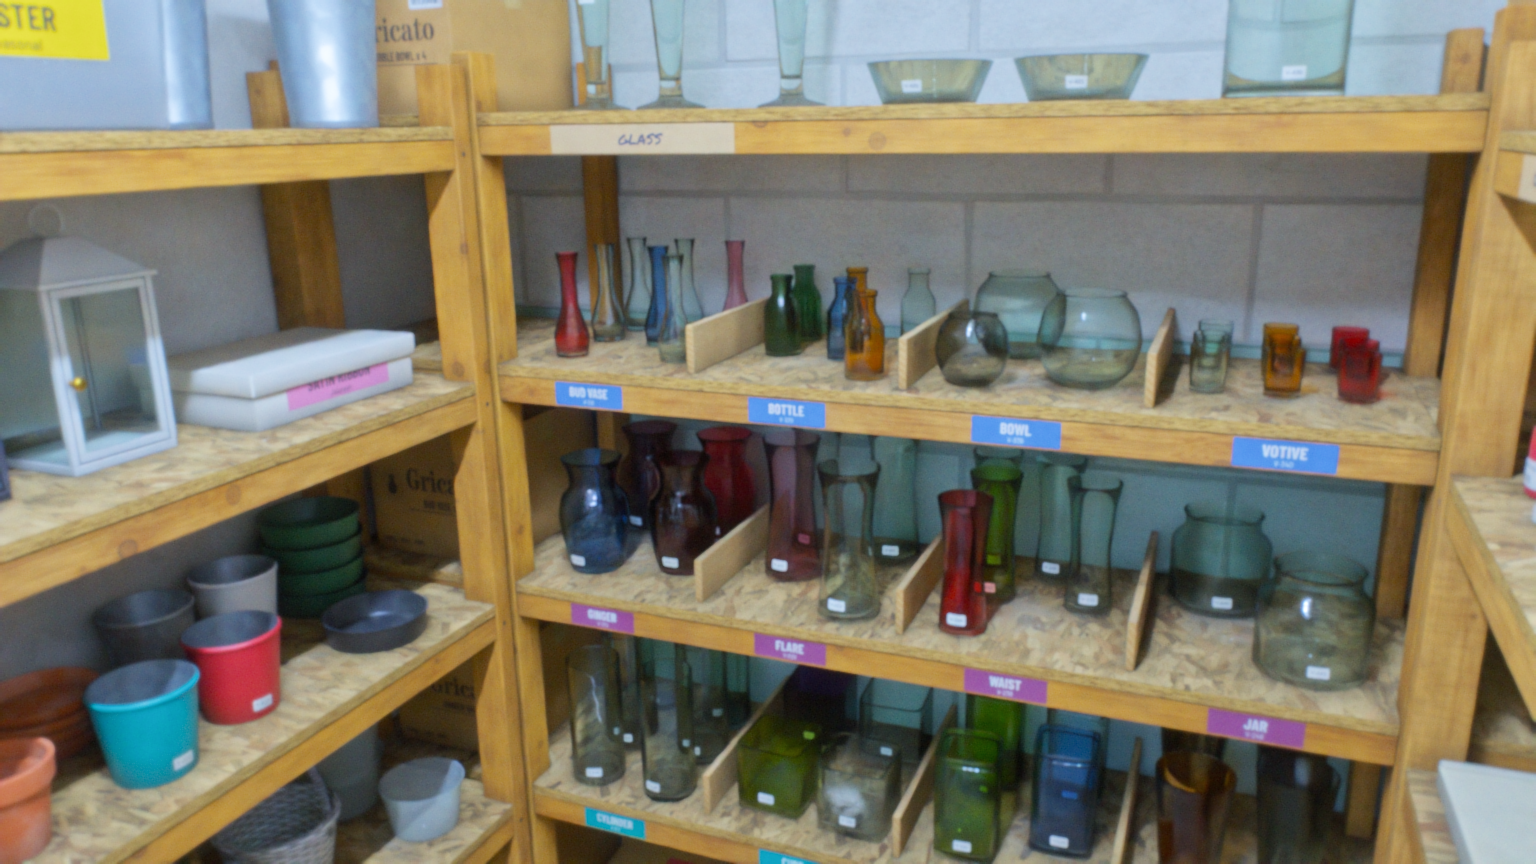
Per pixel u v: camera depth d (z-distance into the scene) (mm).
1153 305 1822
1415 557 1770
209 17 1735
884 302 1991
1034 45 1791
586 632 2290
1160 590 1848
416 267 2218
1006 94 1825
